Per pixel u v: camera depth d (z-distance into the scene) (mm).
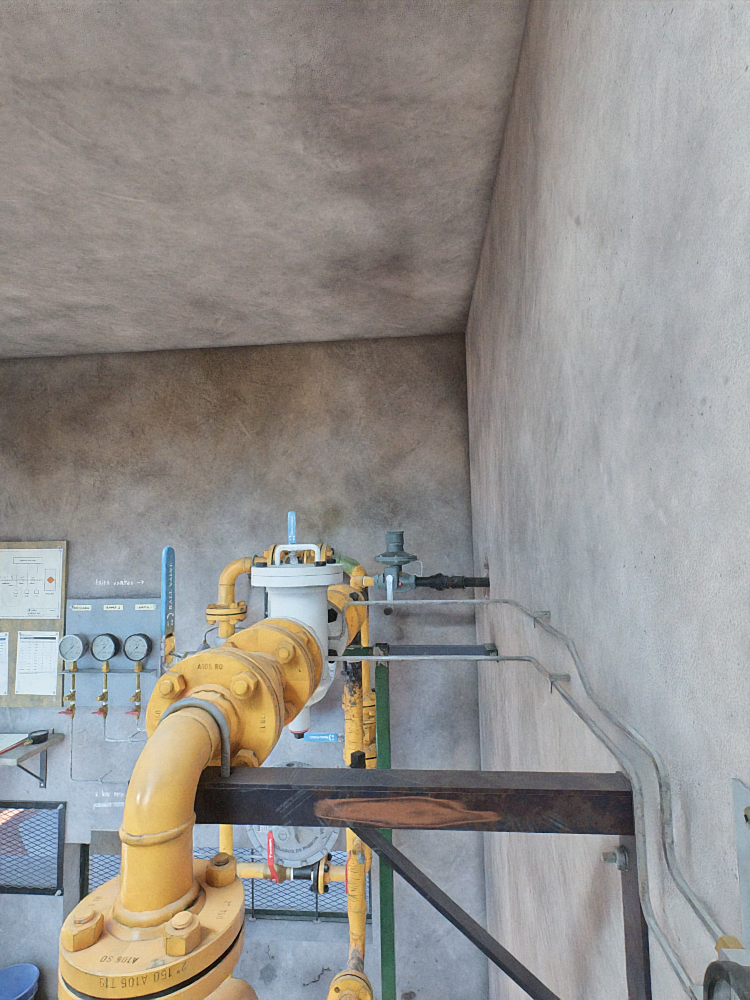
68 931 437
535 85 843
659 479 441
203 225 1463
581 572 670
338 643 1160
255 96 1043
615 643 555
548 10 750
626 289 499
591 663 639
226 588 2066
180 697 620
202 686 616
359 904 1694
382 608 2211
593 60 571
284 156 1207
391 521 2237
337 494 2268
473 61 977
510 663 1274
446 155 1215
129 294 1855
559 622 789
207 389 2359
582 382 643
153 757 495
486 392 1588
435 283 1823
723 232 339
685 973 378
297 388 2322
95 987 412
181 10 872
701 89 359
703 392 368
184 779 491
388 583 1806
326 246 1580
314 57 962
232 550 2289
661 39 415
